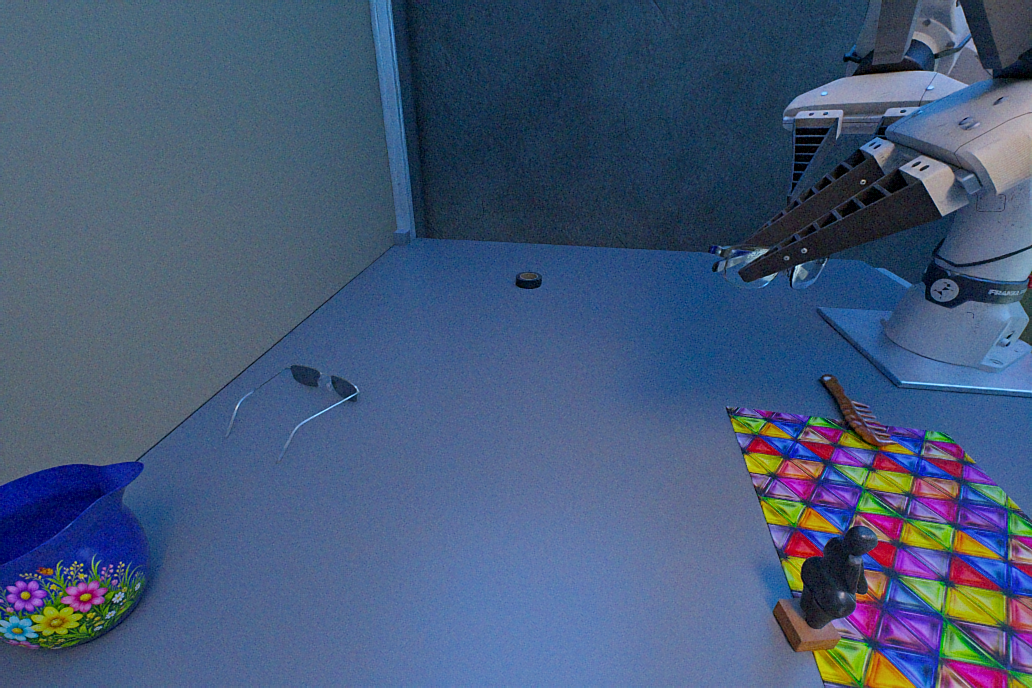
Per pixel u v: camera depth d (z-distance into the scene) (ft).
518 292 3.170
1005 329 2.214
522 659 1.128
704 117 4.500
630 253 3.976
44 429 1.384
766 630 1.199
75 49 1.393
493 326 2.709
